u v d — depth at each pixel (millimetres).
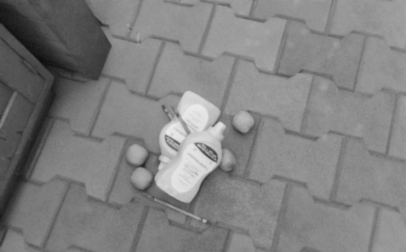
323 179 853
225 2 1000
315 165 863
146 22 997
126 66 964
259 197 851
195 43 971
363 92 909
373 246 809
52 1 705
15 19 766
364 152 867
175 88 939
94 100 942
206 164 801
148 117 921
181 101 843
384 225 818
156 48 973
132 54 972
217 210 848
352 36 952
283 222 831
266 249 822
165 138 831
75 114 934
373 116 889
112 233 846
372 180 848
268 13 984
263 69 940
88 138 920
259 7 990
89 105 939
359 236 815
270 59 946
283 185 855
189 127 837
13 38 704
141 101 935
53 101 948
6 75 711
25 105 786
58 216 863
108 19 1007
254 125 899
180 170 790
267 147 881
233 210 846
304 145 878
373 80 915
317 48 948
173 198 861
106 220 855
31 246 854
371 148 868
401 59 926
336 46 947
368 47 941
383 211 827
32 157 908
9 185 867
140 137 907
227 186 862
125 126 918
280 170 864
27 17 746
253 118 904
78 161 899
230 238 832
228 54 961
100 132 917
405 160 859
